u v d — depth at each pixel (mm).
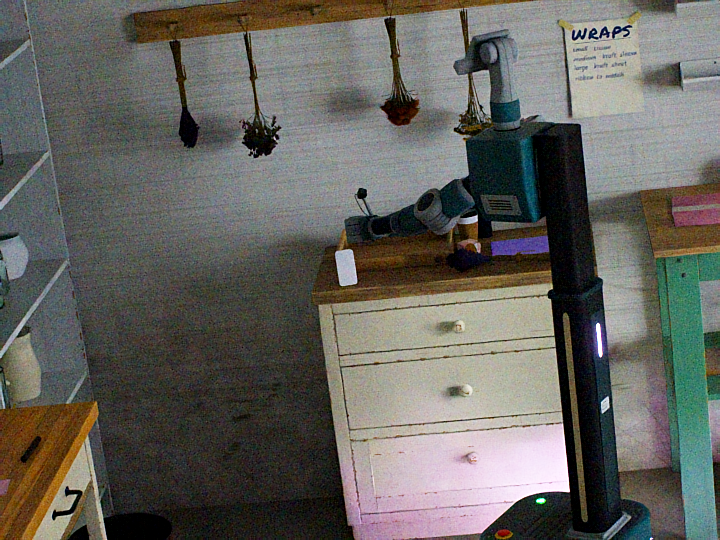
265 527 6087
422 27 5774
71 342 6095
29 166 5728
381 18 5775
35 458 4724
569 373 5038
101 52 5867
